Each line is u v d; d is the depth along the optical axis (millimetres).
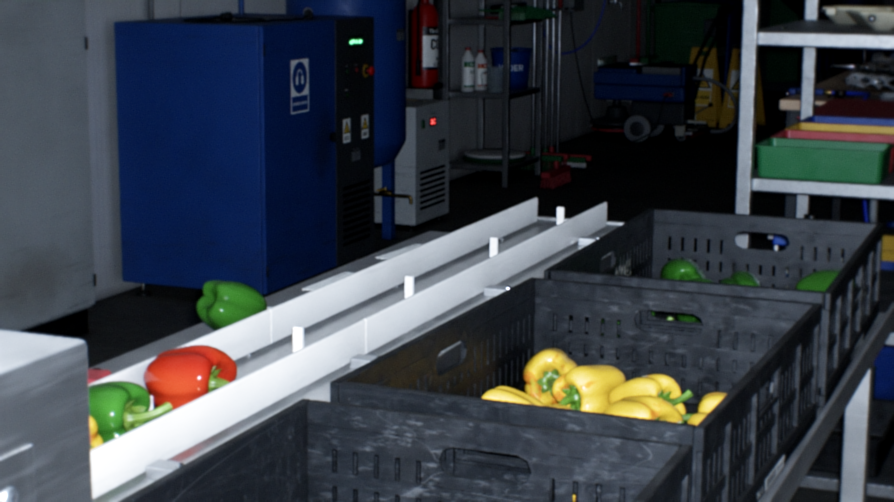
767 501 1750
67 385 780
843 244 2693
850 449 2675
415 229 8070
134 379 1713
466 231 2581
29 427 754
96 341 5745
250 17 6733
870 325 2598
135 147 6349
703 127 11862
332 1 7180
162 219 6358
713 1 13787
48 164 5516
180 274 6370
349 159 6832
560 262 2322
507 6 9296
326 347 1843
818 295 2130
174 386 1672
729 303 2101
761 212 8657
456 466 1639
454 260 2568
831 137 4148
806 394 2047
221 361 1700
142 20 6420
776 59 15739
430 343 1888
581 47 10977
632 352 2167
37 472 763
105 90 6343
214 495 1442
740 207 3857
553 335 2208
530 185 9594
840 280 2209
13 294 5391
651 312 2229
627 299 2156
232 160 6191
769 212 8659
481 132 10121
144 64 6268
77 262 5717
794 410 1973
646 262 2779
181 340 2193
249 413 1685
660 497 1366
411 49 9009
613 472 1493
